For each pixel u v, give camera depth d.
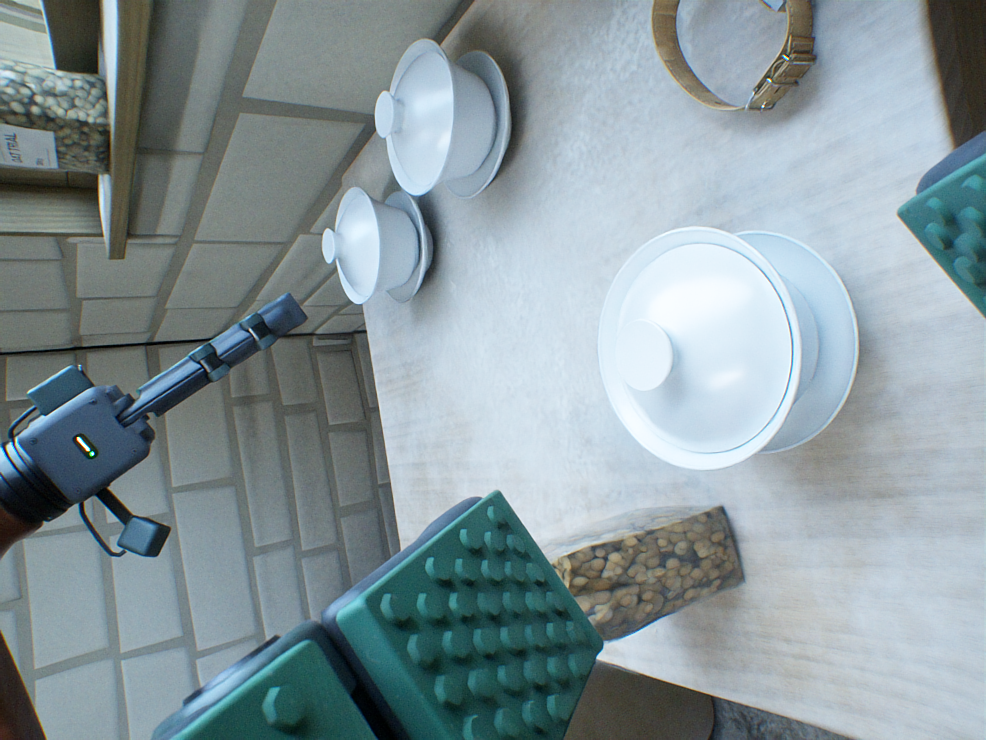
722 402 0.234
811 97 0.264
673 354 0.233
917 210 0.060
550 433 0.438
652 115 0.337
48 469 0.398
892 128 0.239
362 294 0.543
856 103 0.249
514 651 0.064
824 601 0.281
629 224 0.358
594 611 0.264
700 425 0.245
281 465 1.523
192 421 1.437
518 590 0.073
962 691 0.240
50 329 1.158
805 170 0.270
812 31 0.261
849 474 0.267
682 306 0.240
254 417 1.509
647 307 0.255
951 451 0.233
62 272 0.897
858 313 0.257
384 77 0.567
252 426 1.503
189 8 0.436
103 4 0.461
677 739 1.342
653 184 0.341
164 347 1.434
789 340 0.221
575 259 0.398
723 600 0.329
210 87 0.531
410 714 0.052
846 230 0.258
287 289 1.173
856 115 0.250
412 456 0.635
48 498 0.416
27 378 1.280
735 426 0.237
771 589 0.304
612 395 0.292
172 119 0.567
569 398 0.416
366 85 0.574
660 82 0.329
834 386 0.250
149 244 0.857
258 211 0.808
